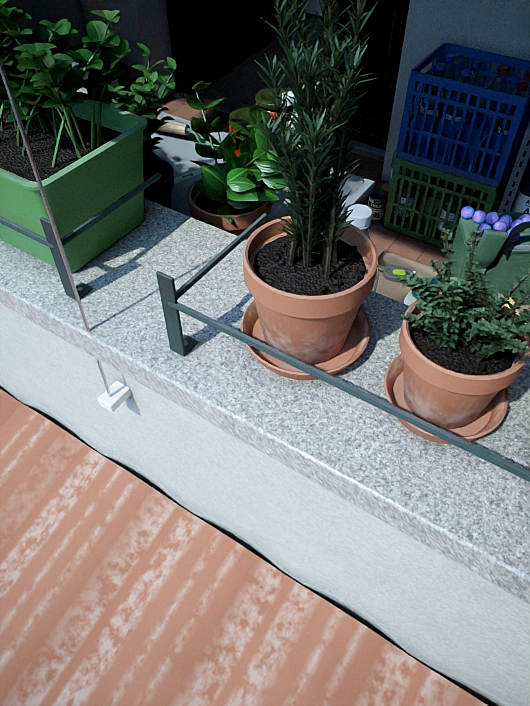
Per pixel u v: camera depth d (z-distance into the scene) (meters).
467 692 0.733
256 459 0.677
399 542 0.610
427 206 2.381
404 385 0.564
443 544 0.505
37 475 0.978
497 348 0.467
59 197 0.635
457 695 0.735
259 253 0.583
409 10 2.160
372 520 0.613
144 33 2.963
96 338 0.649
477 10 2.035
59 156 0.677
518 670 0.641
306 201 0.489
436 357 0.508
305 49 0.438
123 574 0.889
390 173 2.508
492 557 0.479
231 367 0.618
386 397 0.590
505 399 0.560
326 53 0.432
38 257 0.733
